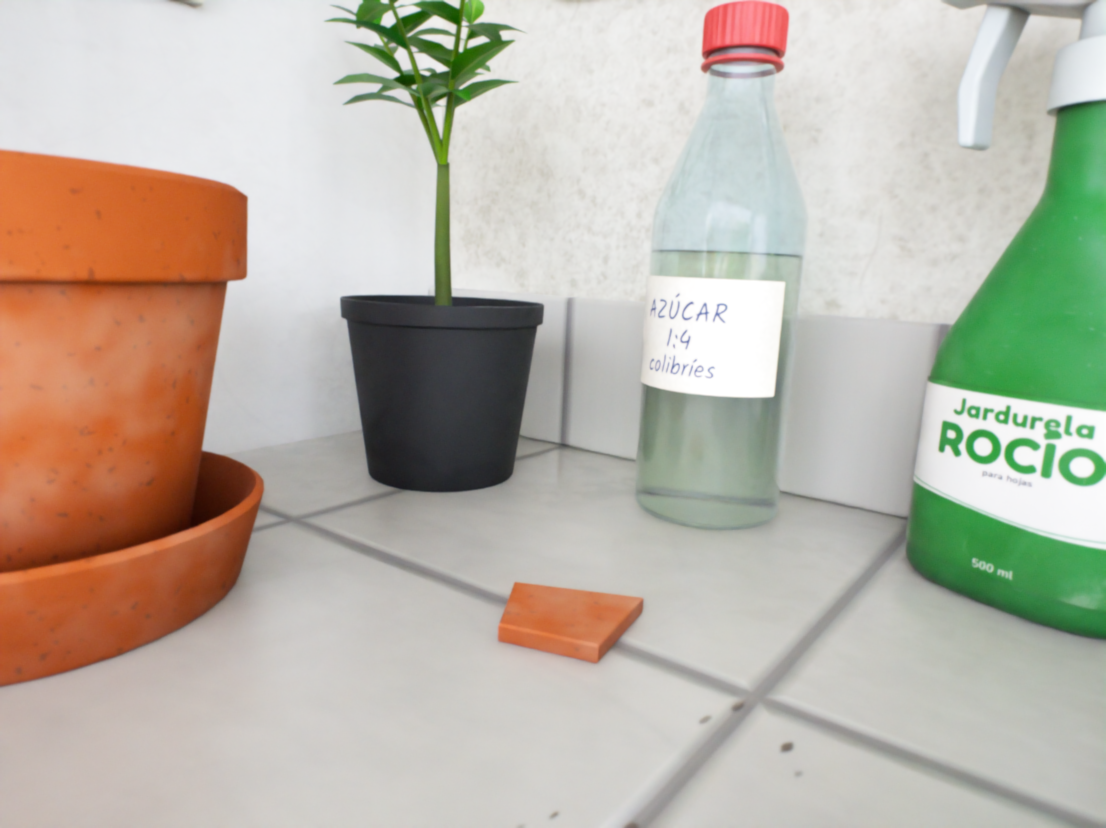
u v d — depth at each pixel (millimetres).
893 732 183
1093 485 226
